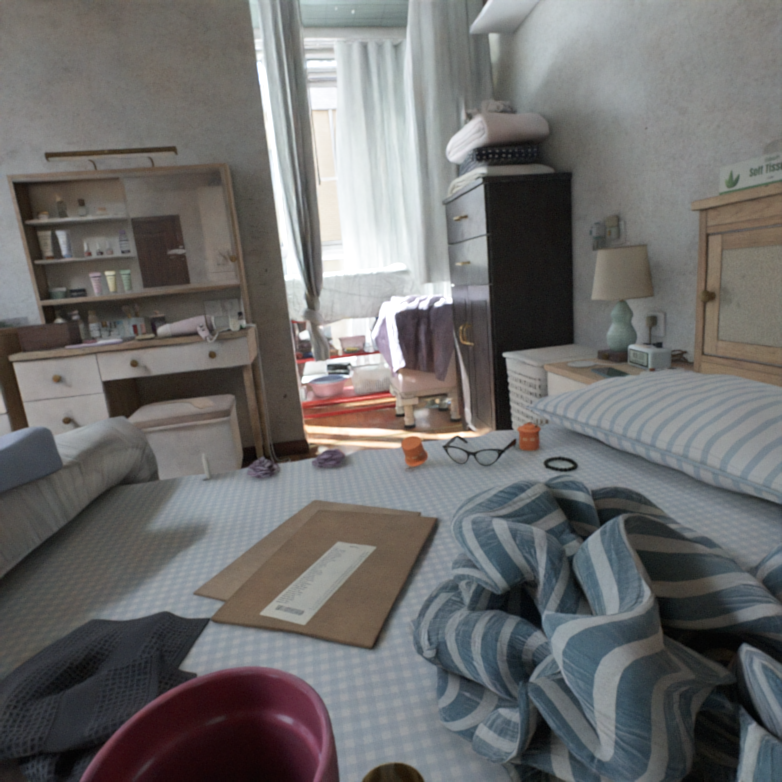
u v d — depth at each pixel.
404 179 4.022
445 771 0.399
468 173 2.480
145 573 0.736
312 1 3.473
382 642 0.552
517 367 2.110
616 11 1.849
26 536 0.733
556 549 0.431
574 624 0.330
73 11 2.291
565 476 0.598
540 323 2.395
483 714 0.423
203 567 0.738
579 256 2.307
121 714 0.445
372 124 3.880
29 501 0.766
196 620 0.612
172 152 2.288
